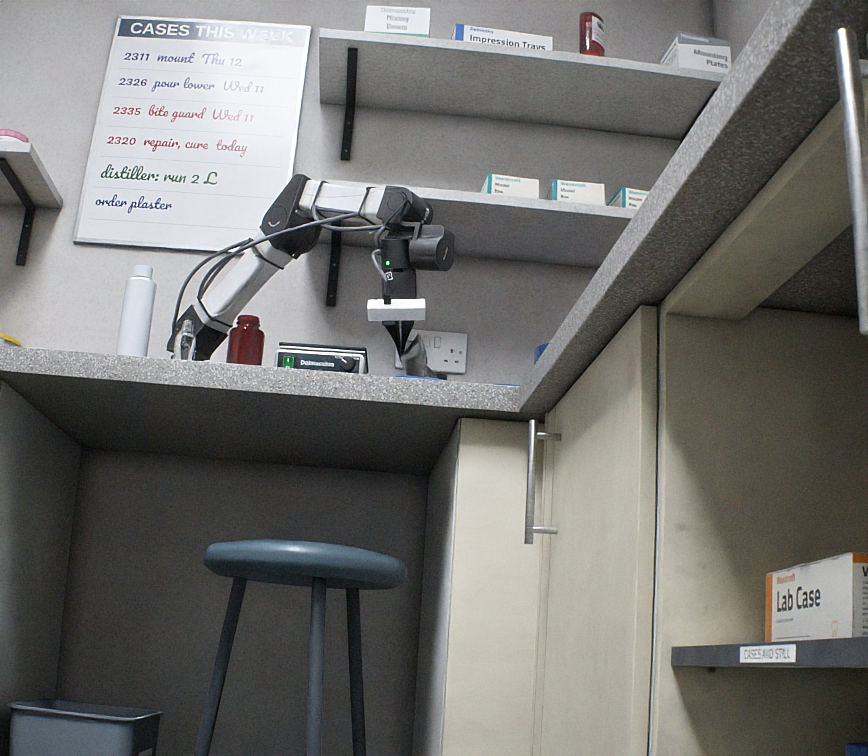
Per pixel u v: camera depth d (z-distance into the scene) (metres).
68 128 2.280
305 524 2.105
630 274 1.007
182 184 2.255
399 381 1.575
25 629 1.762
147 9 2.374
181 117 2.296
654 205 0.895
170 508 2.089
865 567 0.731
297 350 1.691
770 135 0.722
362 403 1.582
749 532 1.003
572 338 1.217
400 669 2.048
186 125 2.292
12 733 1.568
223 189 2.260
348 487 2.132
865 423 1.042
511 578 1.555
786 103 0.678
